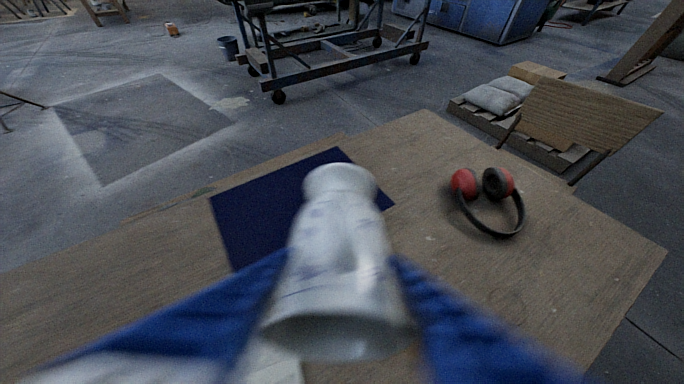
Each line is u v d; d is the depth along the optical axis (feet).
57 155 6.139
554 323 1.362
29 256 4.229
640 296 3.717
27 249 4.322
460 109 7.089
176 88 8.723
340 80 9.117
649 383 3.007
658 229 4.541
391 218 1.864
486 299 1.453
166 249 1.692
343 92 8.441
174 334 0.184
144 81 9.145
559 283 1.516
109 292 1.492
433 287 0.293
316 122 7.132
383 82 8.978
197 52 11.304
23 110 7.701
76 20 15.518
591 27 13.818
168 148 6.313
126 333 0.177
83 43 12.304
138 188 5.335
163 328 0.184
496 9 10.972
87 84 8.991
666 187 5.275
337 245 0.303
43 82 9.130
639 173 5.580
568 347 1.284
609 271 1.567
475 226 1.774
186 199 3.083
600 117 2.823
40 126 7.060
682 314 3.541
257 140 6.534
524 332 1.333
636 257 1.633
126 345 0.178
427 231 1.782
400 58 10.643
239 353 0.200
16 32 13.722
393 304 0.378
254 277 0.293
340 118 7.276
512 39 11.694
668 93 8.266
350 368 1.227
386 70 9.743
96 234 4.529
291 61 10.466
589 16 13.701
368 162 2.314
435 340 0.204
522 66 7.487
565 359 1.248
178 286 1.515
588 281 1.524
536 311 1.406
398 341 0.438
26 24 14.905
